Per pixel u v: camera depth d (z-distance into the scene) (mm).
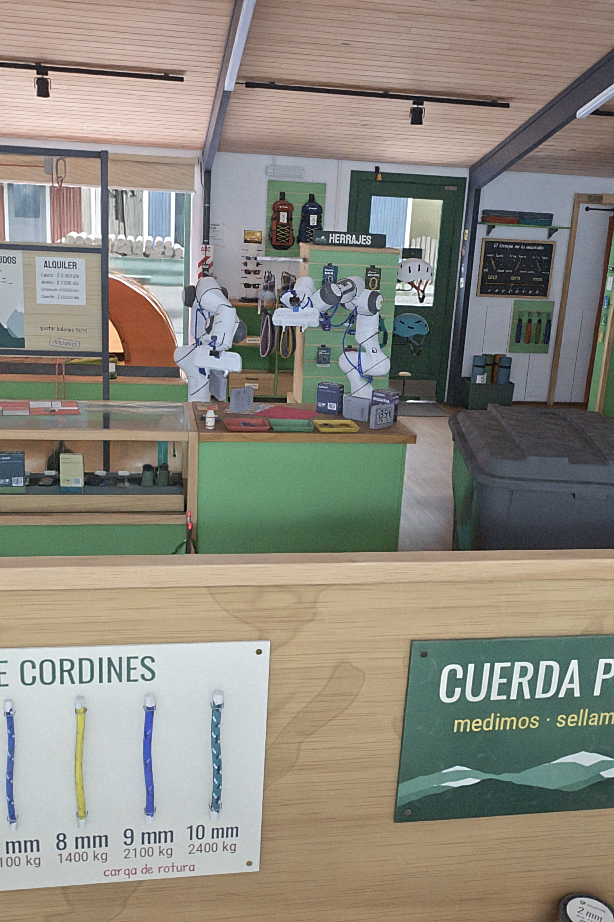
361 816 1079
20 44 5846
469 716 1057
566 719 1082
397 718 1048
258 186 8105
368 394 4516
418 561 993
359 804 1074
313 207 8116
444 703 1046
